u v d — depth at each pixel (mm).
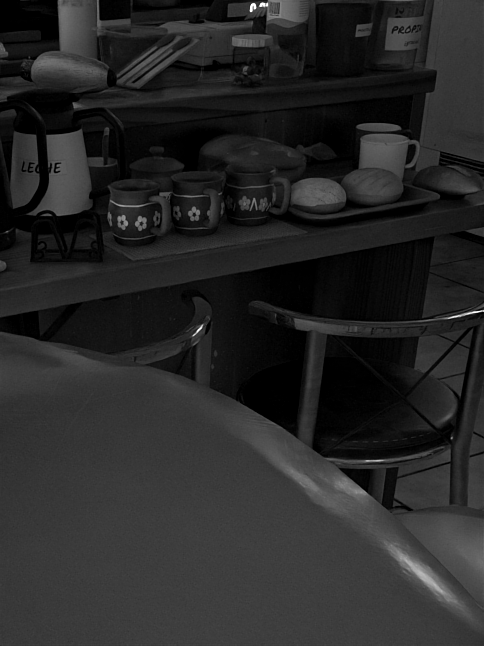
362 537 77
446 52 3952
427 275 2019
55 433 88
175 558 73
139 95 1896
